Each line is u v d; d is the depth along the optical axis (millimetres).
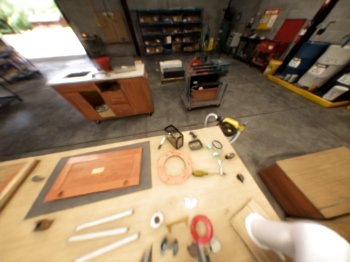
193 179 637
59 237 481
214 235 471
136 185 619
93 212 541
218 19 6061
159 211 536
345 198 932
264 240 390
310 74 2745
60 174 658
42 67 5386
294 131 1980
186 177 628
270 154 1670
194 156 742
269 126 2087
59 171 691
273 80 3435
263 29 4137
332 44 2670
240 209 532
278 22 3700
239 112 2416
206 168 681
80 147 1872
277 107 2504
